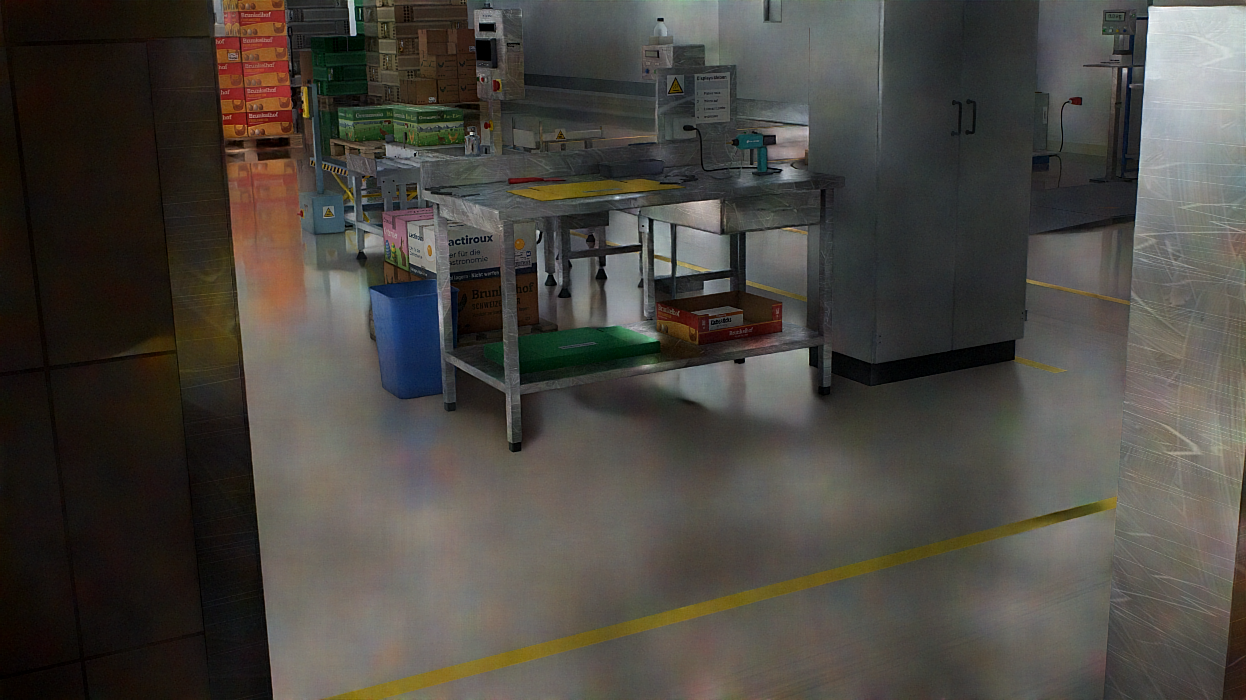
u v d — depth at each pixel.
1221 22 1.794
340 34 26.201
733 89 5.824
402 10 20.847
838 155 5.616
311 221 9.793
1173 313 1.921
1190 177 1.867
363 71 23.359
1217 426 1.882
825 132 5.671
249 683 1.241
